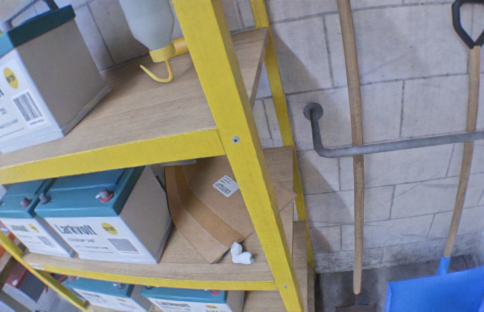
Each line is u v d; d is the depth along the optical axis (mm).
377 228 1103
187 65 533
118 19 677
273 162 810
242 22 661
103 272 633
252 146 318
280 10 631
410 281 933
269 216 393
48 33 392
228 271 568
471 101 621
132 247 592
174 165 770
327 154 635
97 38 716
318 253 1258
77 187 576
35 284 1394
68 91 440
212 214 703
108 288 811
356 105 667
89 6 654
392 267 1282
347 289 1268
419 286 938
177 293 749
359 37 646
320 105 782
